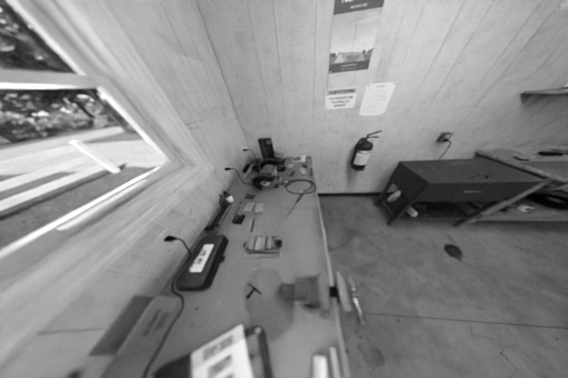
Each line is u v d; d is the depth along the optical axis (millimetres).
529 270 1191
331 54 991
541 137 1341
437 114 1242
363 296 1131
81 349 378
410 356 867
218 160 1026
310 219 843
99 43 441
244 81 1141
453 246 1408
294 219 852
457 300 1067
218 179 1019
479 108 1189
